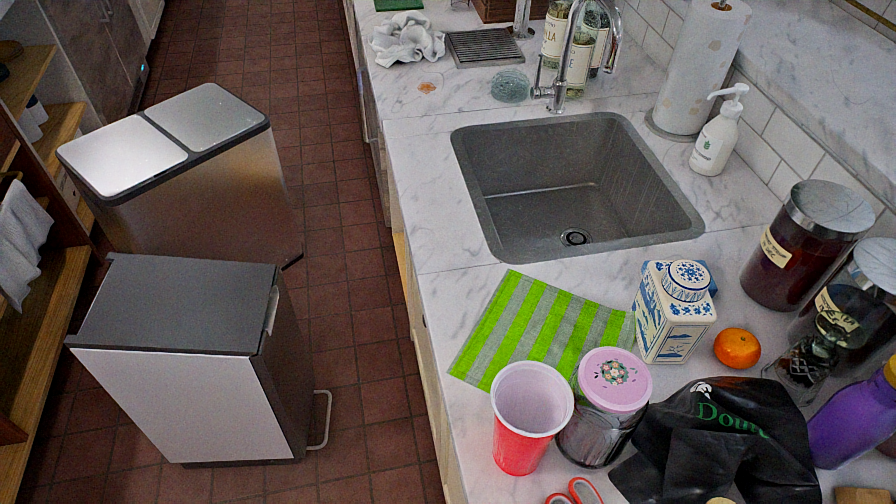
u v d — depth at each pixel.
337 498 1.599
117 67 2.606
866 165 0.920
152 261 1.298
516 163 1.364
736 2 1.120
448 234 1.047
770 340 0.898
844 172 0.980
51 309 1.877
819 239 0.856
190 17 3.643
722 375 0.852
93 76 2.334
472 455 0.759
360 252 2.254
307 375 1.654
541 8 1.645
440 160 1.199
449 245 1.027
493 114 1.323
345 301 2.083
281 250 2.111
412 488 1.622
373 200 2.468
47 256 2.038
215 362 1.203
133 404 1.321
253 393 1.310
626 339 0.891
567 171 1.419
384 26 1.519
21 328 1.823
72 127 2.172
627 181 1.307
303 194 2.486
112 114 2.473
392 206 2.060
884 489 0.740
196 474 1.637
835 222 0.800
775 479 0.683
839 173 0.990
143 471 1.639
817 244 0.848
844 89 1.070
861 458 0.768
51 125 2.178
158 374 1.227
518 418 0.764
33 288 1.936
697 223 1.078
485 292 0.953
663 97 1.244
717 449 0.671
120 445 1.691
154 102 2.959
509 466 0.720
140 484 1.614
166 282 1.265
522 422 0.770
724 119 1.102
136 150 1.637
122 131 1.699
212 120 1.749
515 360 0.861
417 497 1.605
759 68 1.123
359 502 1.593
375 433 1.734
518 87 1.408
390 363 1.905
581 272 0.989
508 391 0.708
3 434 1.515
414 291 1.637
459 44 1.521
